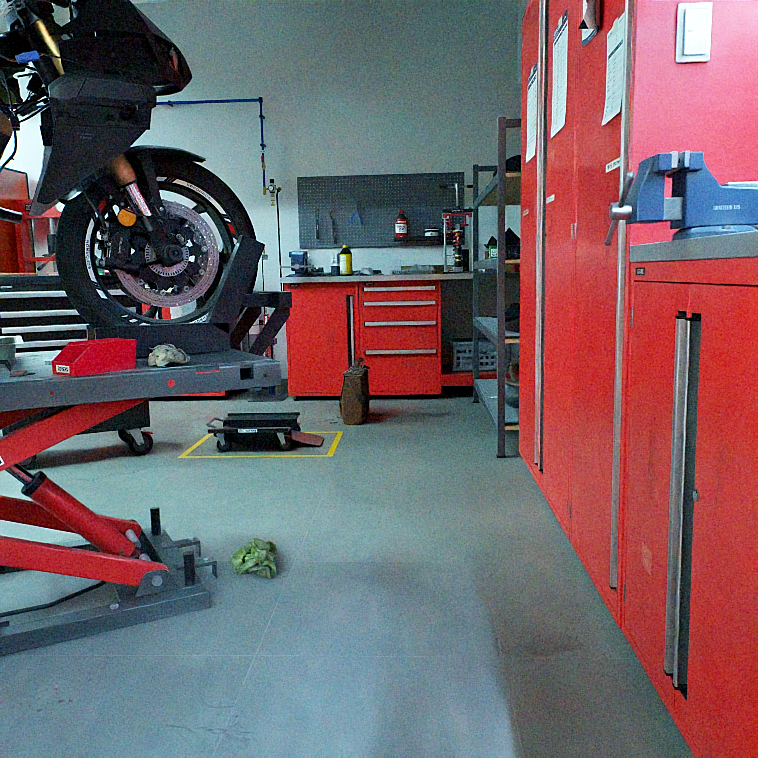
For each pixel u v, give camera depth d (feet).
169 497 10.399
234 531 8.959
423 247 19.343
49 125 7.316
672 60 5.420
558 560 7.854
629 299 5.682
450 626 6.452
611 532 6.130
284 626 6.520
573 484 7.781
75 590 7.382
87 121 6.440
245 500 10.177
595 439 6.782
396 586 7.292
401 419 15.500
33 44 6.672
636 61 5.434
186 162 7.308
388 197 19.134
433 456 12.353
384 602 6.946
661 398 4.970
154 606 6.666
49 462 12.547
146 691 5.559
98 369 6.094
